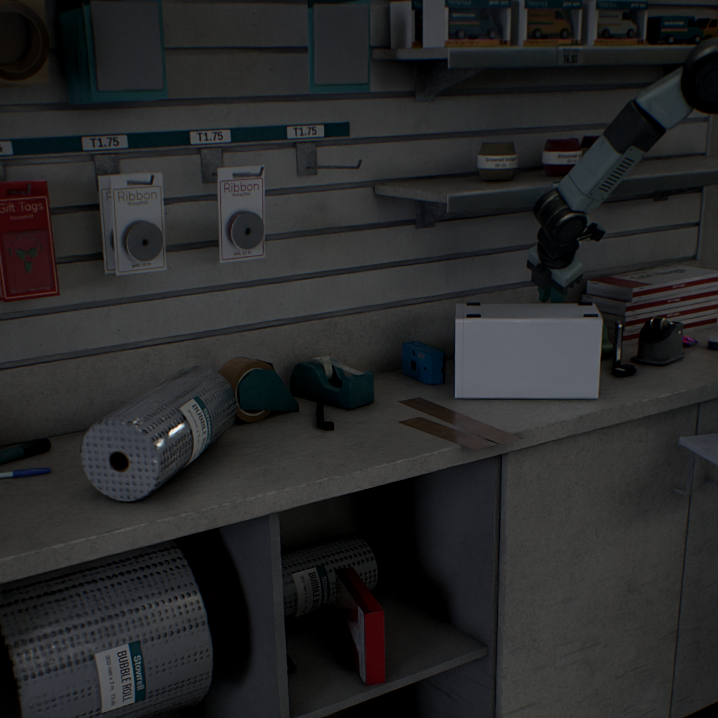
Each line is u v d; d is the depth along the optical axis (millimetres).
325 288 2092
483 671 2084
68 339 1839
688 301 2477
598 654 2202
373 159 2069
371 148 2060
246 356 2039
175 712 2192
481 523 1985
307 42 1925
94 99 1637
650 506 2158
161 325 1926
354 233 2093
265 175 1954
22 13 1476
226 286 1987
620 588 2180
